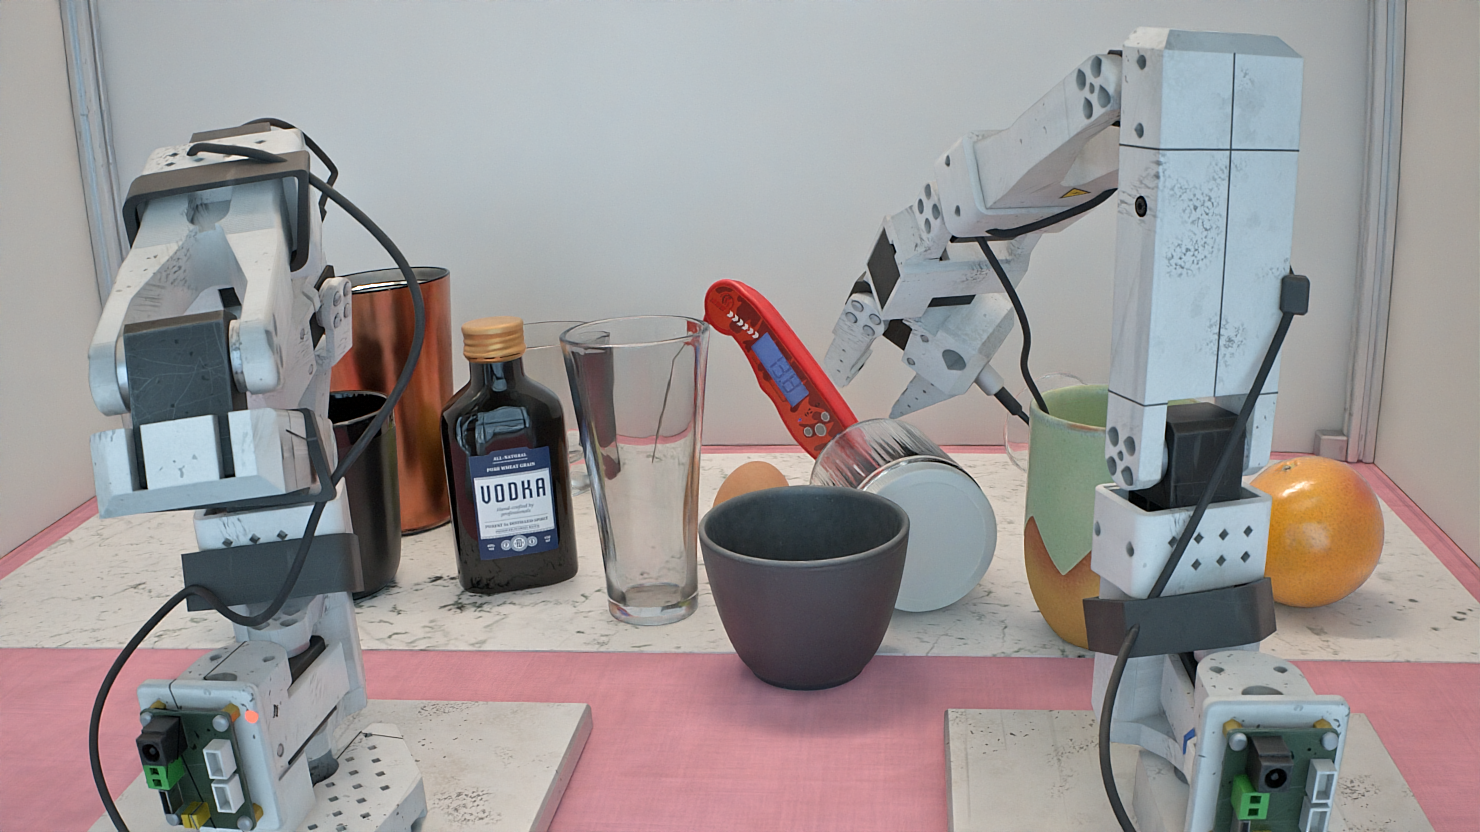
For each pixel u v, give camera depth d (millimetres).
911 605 643
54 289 854
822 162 832
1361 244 795
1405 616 619
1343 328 828
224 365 338
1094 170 447
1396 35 721
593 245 876
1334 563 592
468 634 653
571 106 835
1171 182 361
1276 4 743
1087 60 380
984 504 626
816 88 811
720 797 506
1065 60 781
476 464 663
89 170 870
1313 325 831
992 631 626
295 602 469
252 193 396
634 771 527
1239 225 373
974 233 496
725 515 596
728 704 575
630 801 507
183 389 337
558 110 837
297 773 447
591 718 556
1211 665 391
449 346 767
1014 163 441
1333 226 800
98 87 853
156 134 873
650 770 527
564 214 868
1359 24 739
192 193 400
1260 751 344
